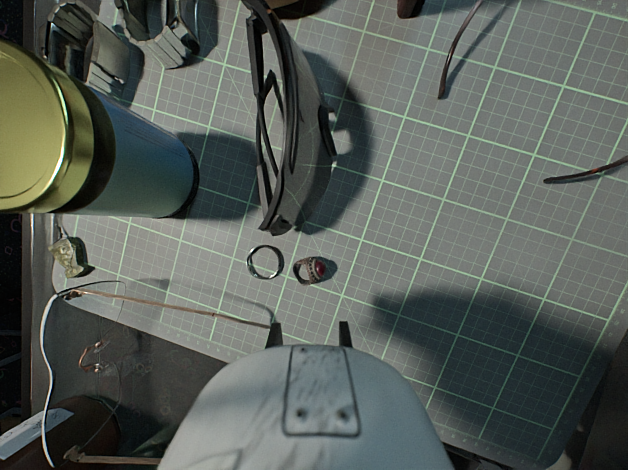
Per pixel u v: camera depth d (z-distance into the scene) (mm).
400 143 163
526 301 165
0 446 155
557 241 160
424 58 156
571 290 162
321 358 59
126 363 1315
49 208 99
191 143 176
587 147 152
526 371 170
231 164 175
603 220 156
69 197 100
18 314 1348
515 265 164
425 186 164
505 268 164
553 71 150
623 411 200
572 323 164
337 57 161
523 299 165
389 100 160
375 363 62
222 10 164
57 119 88
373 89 161
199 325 190
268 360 60
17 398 1408
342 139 166
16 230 1294
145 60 173
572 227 158
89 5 183
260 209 176
